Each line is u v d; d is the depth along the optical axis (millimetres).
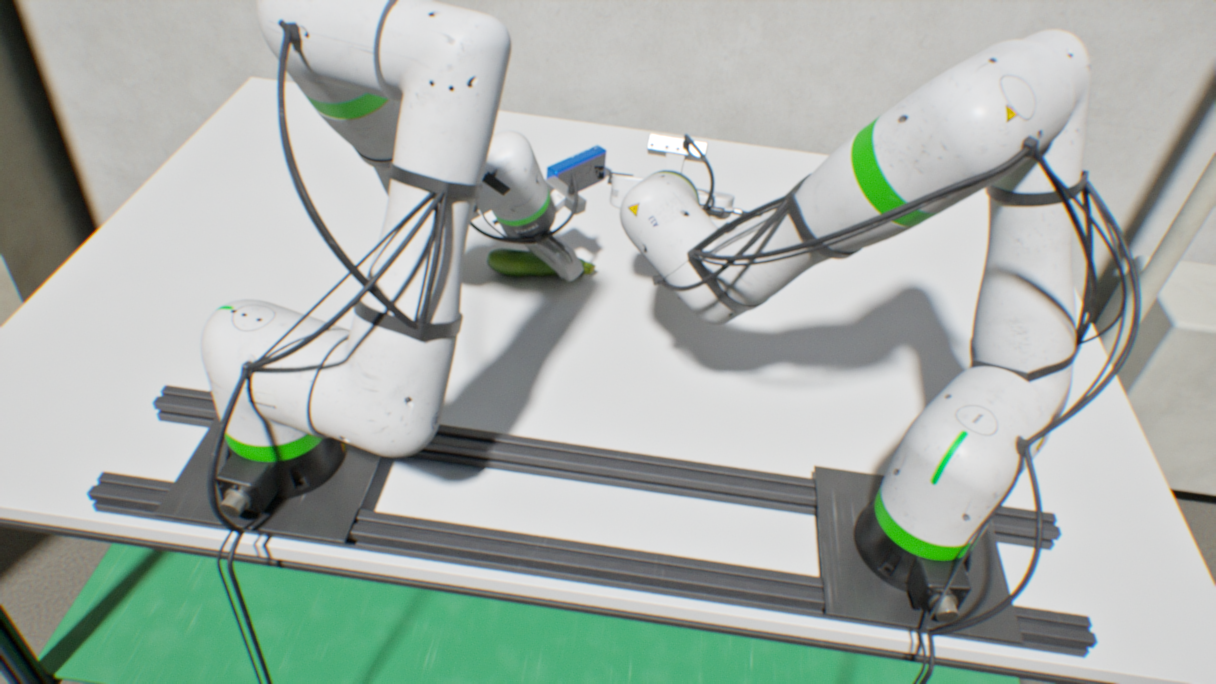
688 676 1718
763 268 1108
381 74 954
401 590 1802
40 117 2433
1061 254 1053
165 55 2251
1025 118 841
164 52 2246
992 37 2004
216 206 1735
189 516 1136
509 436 1298
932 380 1539
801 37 2050
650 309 1616
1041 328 1082
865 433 1427
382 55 936
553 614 1792
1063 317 1083
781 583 1157
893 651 1193
